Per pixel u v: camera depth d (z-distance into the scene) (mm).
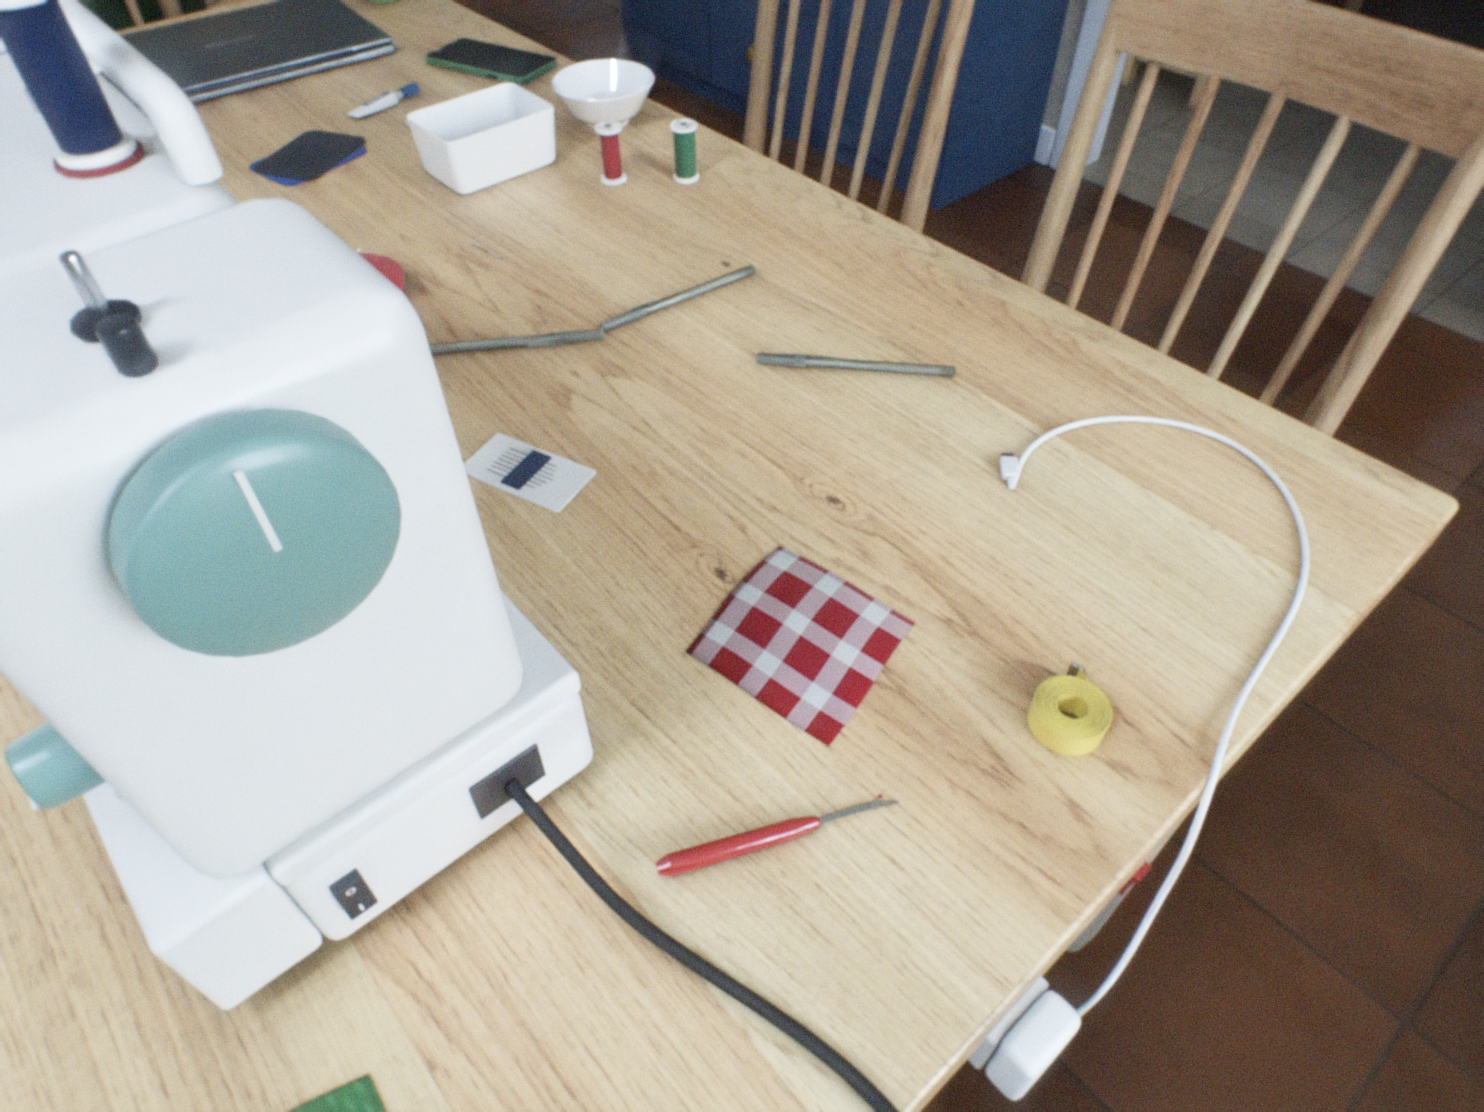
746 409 693
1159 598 568
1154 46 986
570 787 488
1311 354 1979
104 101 318
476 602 361
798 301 788
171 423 248
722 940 434
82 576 252
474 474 648
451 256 843
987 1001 415
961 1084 1065
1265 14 904
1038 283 1190
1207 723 509
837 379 716
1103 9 2247
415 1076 398
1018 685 527
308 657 320
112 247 294
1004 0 2138
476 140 889
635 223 879
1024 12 2208
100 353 254
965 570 585
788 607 566
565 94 974
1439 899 1201
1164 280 2177
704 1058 401
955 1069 422
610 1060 401
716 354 740
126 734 289
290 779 347
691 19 2734
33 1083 398
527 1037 407
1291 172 2525
